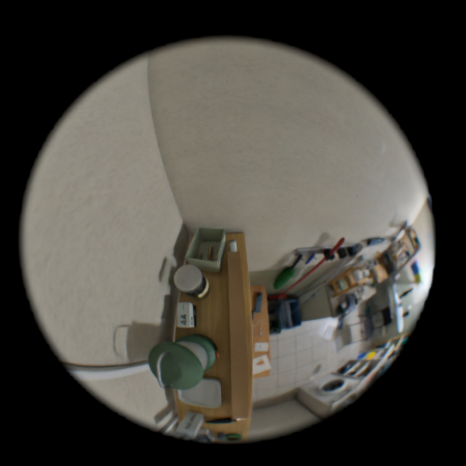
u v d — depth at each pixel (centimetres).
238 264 33.0
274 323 137.3
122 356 7.0
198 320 26.2
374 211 29.4
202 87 9.6
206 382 13.9
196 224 42.5
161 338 19.3
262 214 38.7
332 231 44.0
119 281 12.8
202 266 33.5
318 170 24.0
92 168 6.5
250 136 20.0
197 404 7.5
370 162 13.9
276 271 76.7
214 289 31.9
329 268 82.4
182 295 30.7
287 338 119.2
